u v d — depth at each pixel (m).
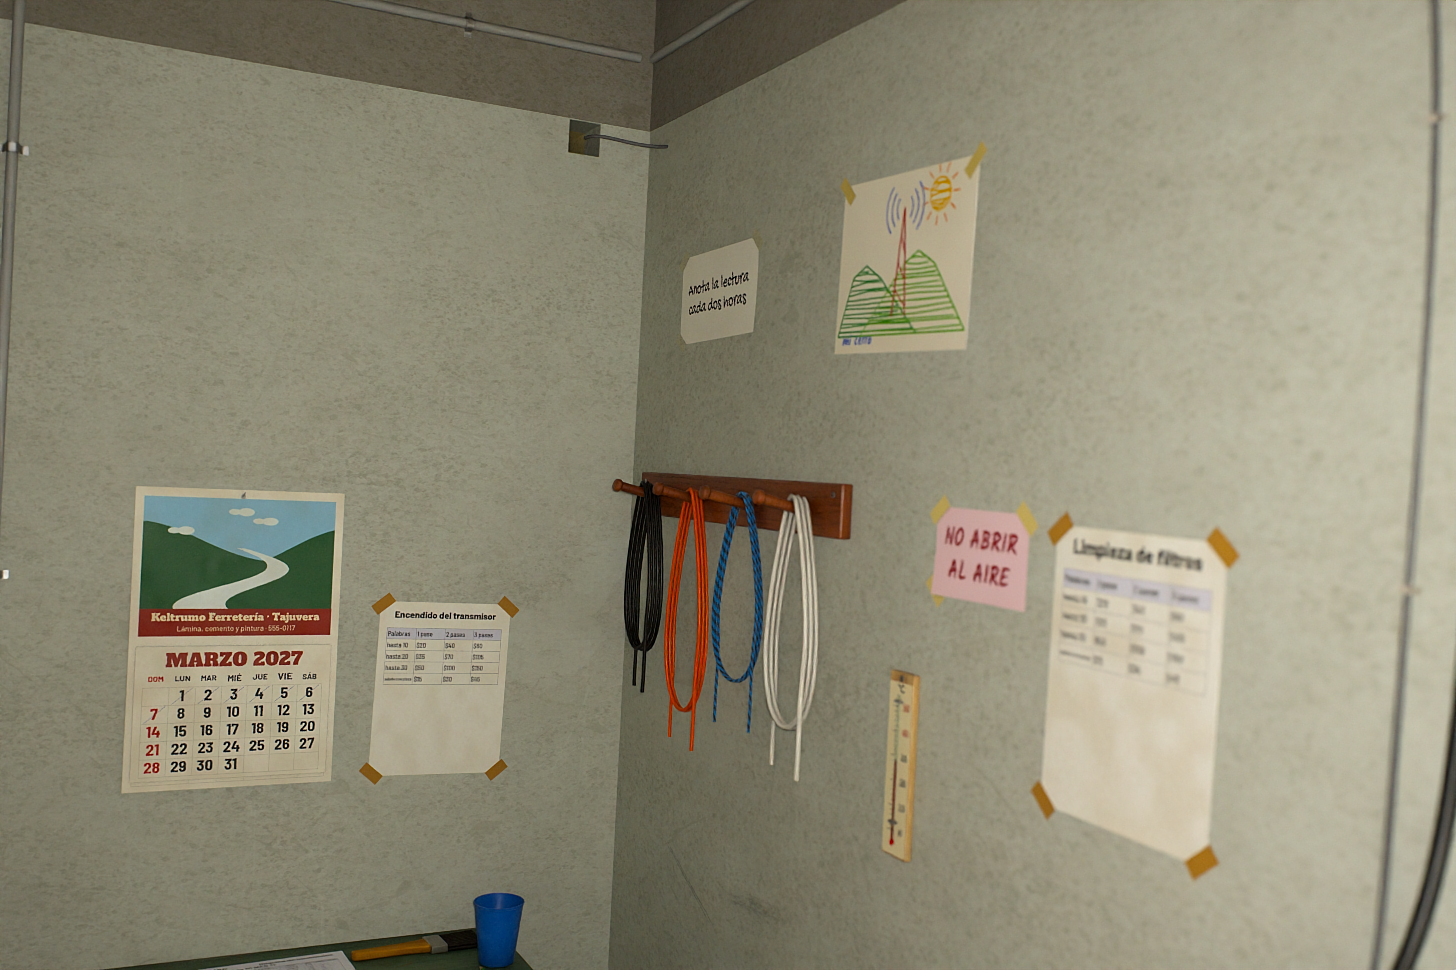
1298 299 1.085
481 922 2.036
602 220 2.278
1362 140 1.038
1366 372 1.026
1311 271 1.075
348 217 2.087
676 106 2.213
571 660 2.276
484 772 2.212
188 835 2.007
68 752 1.931
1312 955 1.047
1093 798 1.269
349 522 2.101
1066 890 1.299
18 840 1.905
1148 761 1.208
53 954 1.930
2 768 1.893
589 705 2.293
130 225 1.948
